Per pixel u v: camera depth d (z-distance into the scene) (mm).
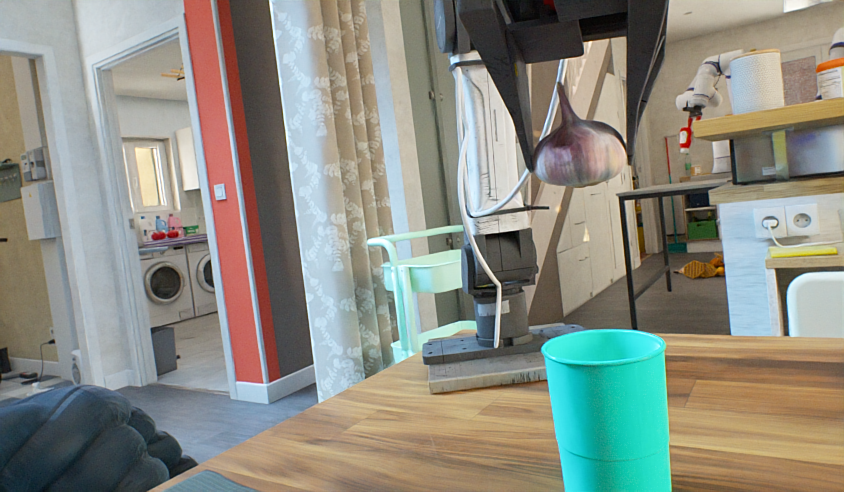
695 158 7004
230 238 3064
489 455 444
